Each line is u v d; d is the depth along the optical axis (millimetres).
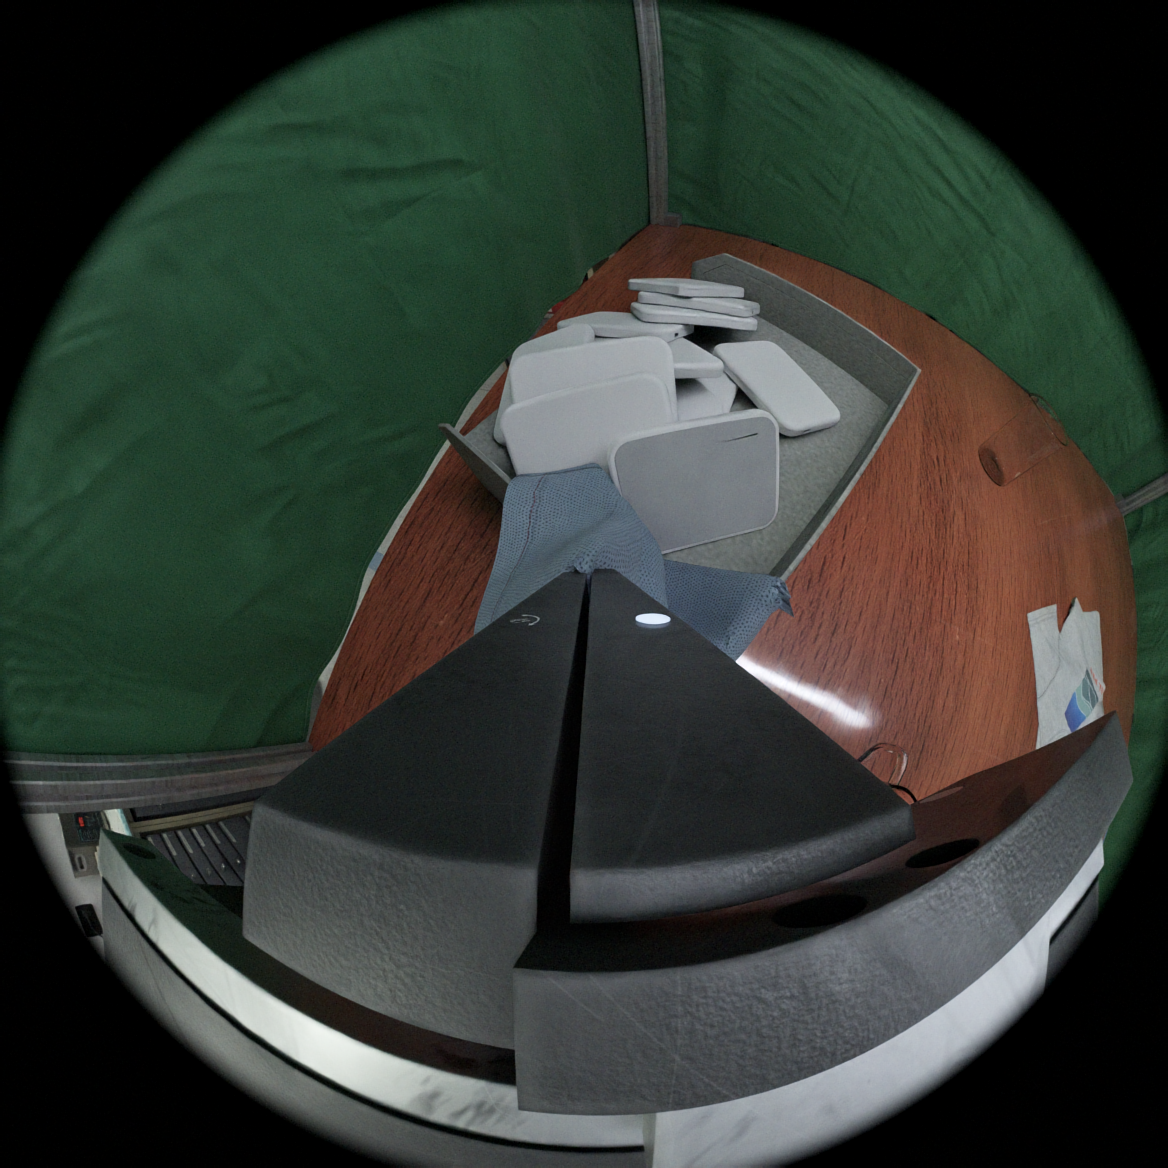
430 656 307
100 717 79
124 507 88
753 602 157
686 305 232
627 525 136
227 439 146
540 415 193
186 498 133
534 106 132
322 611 287
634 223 435
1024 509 244
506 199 222
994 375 294
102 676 85
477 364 351
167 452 107
